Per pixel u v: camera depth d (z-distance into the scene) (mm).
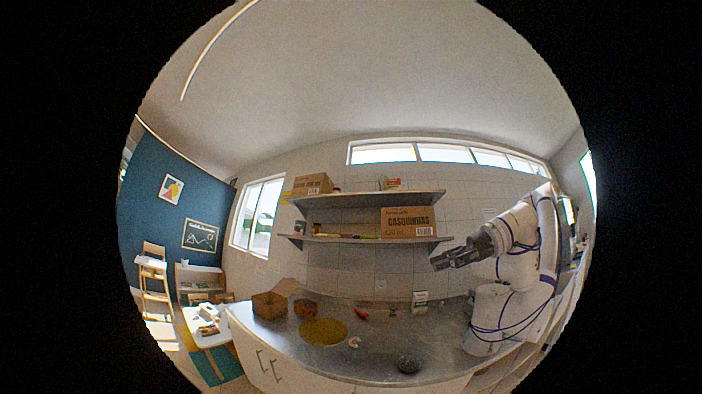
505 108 465
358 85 787
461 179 924
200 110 478
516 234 132
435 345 274
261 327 331
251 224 1429
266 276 1032
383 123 1197
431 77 587
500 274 175
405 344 333
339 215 1078
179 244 587
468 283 637
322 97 899
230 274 1163
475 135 1010
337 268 928
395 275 817
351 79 730
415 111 979
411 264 818
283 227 1176
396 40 347
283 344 277
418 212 693
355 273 886
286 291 647
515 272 126
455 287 661
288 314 535
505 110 485
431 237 625
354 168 1213
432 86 668
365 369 209
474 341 166
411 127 1191
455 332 310
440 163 1026
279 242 1129
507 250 146
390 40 357
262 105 844
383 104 965
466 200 855
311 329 438
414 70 571
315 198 888
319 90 822
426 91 735
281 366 199
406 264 827
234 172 1996
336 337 402
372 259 896
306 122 1182
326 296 846
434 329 394
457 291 644
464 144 1105
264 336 280
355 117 1145
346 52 485
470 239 219
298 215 1178
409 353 268
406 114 1038
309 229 1098
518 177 713
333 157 1335
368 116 1124
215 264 1163
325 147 1435
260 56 341
